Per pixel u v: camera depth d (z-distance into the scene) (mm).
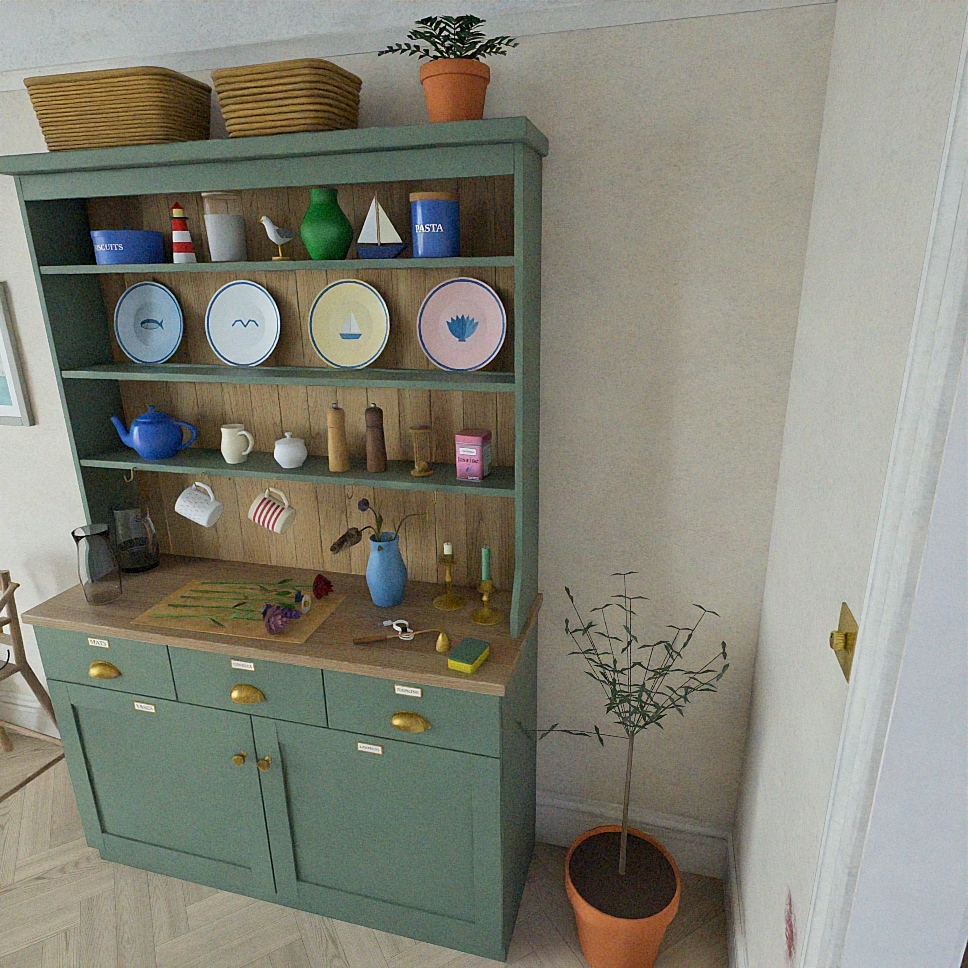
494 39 1393
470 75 1364
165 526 2156
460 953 1811
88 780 1966
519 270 1433
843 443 1065
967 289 635
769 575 1671
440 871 1711
